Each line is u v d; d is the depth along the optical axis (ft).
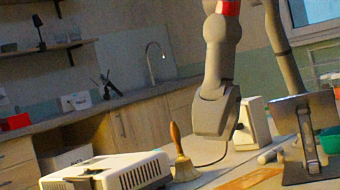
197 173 4.545
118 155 4.745
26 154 9.385
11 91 11.402
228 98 3.612
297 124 4.025
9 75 11.418
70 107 11.056
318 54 12.410
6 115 11.239
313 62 12.293
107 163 4.450
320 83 12.531
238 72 14.036
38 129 9.483
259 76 13.625
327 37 11.829
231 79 3.747
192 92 12.957
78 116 10.170
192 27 14.754
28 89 11.716
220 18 3.719
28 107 11.655
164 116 12.115
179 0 14.861
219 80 3.676
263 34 13.285
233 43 3.832
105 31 13.611
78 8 13.061
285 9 12.745
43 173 10.349
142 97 11.498
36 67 11.945
